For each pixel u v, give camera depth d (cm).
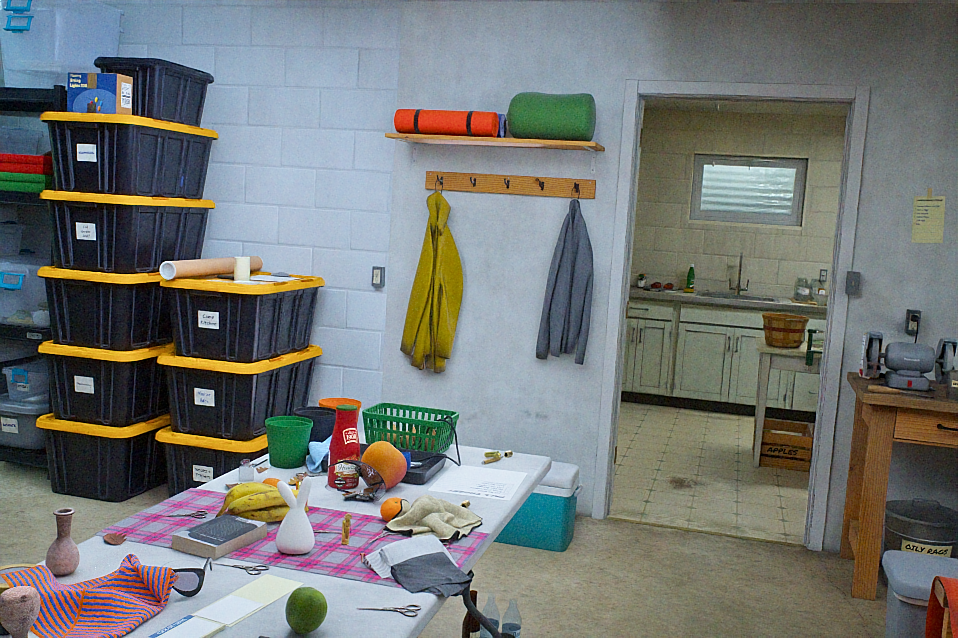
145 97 444.6
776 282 784.7
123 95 432.6
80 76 432.1
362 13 479.9
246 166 504.3
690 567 411.5
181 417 440.1
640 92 446.4
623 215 453.3
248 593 175.8
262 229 504.9
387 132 482.1
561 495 416.7
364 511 227.0
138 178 438.3
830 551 442.5
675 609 365.8
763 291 786.1
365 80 482.5
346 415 242.1
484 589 373.4
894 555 272.7
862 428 427.6
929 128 416.2
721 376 745.6
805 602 380.9
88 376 443.1
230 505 209.4
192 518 214.1
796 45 427.7
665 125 797.1
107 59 442.6
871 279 427.7
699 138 790.7
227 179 507.7
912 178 419.7
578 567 403.2
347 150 488.3
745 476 567.0
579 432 469.2
